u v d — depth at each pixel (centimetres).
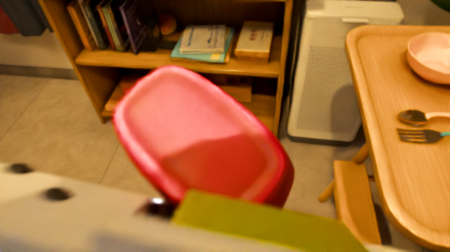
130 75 142.7
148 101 13.0
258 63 110.1
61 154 137.3
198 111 12.6
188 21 129.9
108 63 117.4
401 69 50.0
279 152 11.5
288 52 133.1
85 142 141.0
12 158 137.8
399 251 7.3
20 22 134.0
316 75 102.4
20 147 141.8
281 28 124.1
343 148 128.3
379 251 7.1
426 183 36.2
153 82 13.3
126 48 120.4
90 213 6.2
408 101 45.2
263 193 10.9
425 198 35.0
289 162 11.6
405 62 51.1
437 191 35.4
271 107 137.4
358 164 87.4
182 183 11.4
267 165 11.4
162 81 13.4
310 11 88.8
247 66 109.6
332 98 108.5
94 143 140.2
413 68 46.5
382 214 108.1
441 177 36.6
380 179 36.2
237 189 11.1
